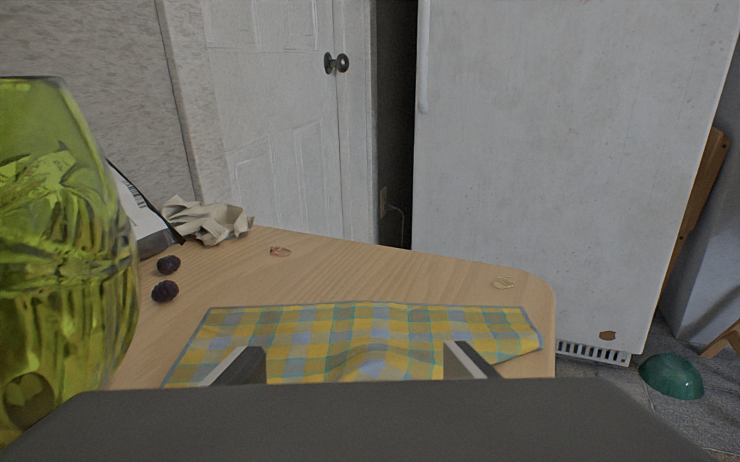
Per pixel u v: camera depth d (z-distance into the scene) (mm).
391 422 58
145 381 283
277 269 426
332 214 1400
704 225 1367
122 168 515
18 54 397
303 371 284
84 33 454
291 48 1051
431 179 1245
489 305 354
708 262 1351
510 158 1146
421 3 1026
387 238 1754
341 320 336
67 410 63
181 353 306
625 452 51
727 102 1315
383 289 384
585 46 994
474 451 52
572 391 66
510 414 60
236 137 869
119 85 500
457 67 1103
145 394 67
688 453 51
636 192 1077
